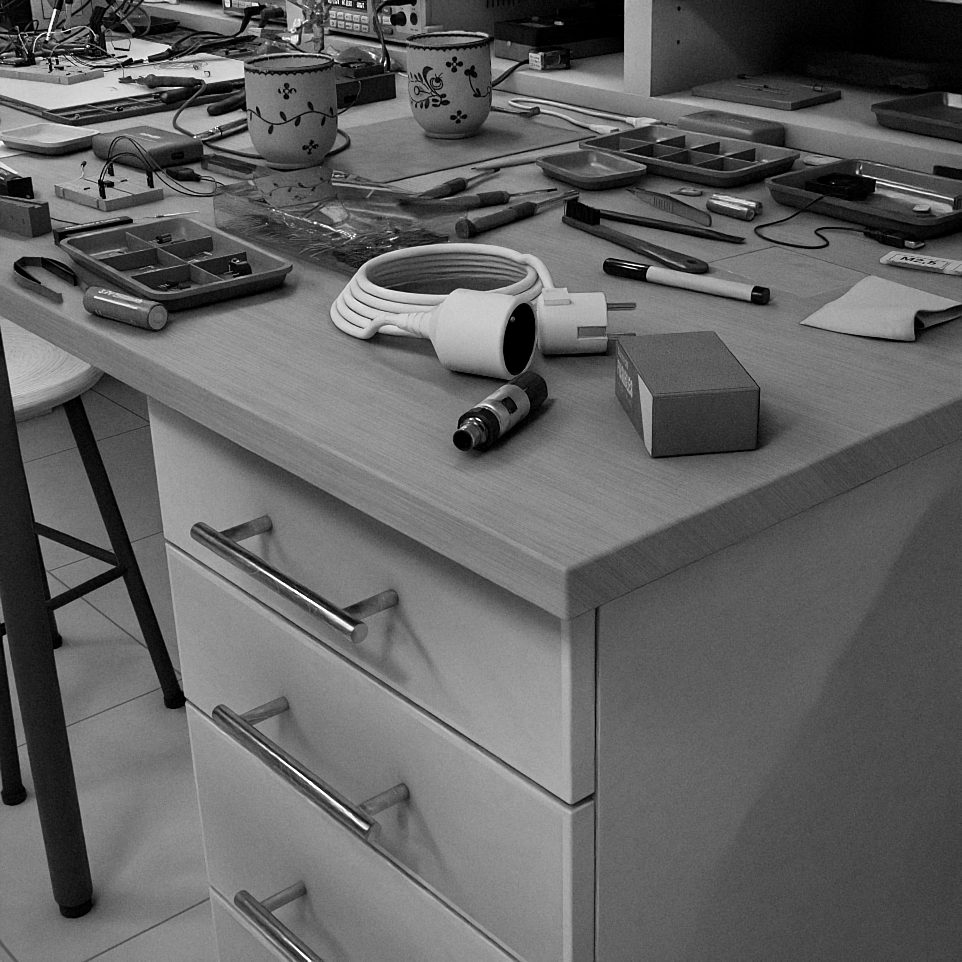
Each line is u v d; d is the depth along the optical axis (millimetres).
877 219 1152
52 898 1640
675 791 850
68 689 2014
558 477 777
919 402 853
